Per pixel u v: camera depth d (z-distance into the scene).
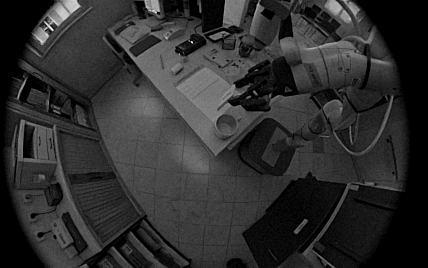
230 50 0.566
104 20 0.627
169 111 1.284
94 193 0.661
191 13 0.658
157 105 1.301
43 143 0.348
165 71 0.539
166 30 0.627
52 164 0.387
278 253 0.477
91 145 0.981
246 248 0.988
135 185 1.133
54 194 0.327
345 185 0.449
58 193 0.369
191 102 0.502
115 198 0.857
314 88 0.115
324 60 0.080
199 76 0.528
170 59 0.556
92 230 0.414
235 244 1.005
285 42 0.089
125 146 1.213
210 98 0.504
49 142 0.411
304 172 1.145
